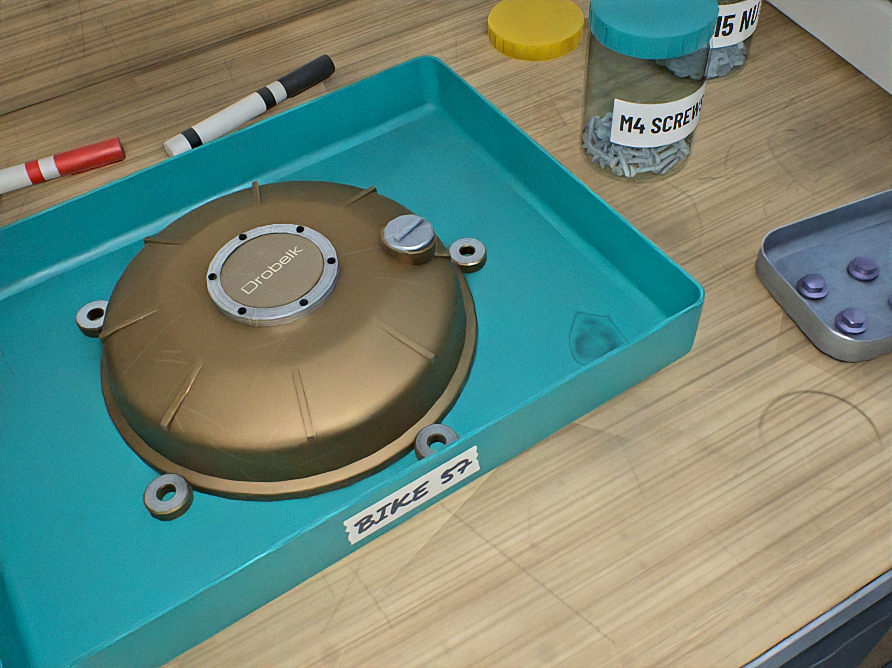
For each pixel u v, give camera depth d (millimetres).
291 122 583
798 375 481
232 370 438
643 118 541
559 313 513
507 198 576
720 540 424
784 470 446
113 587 421
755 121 617
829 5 630
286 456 430
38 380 501
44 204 600
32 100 667
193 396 437
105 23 657
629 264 513
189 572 424
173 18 680
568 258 540
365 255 482
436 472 418
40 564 430
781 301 505
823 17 640
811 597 404
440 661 395
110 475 460
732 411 469
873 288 513
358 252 483
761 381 480
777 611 401
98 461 466
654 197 574
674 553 421
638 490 443
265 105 640
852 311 493
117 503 449
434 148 611
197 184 574
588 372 438
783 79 645
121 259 559
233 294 459
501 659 394
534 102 643
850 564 413
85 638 406
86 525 442
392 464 456
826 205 562
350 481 446
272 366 438
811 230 535
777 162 589
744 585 410
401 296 466
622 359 449
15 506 451
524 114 635
